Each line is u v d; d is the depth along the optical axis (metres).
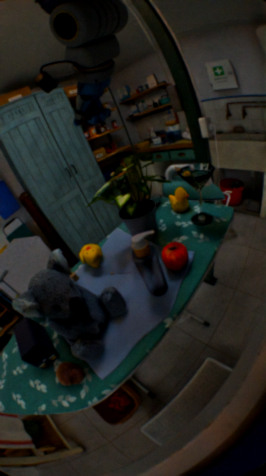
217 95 1.248
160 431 0.353
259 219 1.417
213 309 0.984
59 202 1.461
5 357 0.288
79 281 0.460
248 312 0.834
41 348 0.245
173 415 0.420
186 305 0.306
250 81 0.831
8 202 1.426
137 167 2.352
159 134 2.152
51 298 0.222
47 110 1.090
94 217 1.786
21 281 0.845
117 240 0.555
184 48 0.959
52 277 0.239
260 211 1.493
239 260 1.189
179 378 0.696
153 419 0.429
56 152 1.299
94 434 0.447
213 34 0.588
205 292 1.119
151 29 0.258
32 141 1.116
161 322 0.284
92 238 1.841
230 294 1.009
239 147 1.133
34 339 0.253
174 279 0.352
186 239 0.439
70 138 1.350
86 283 0.443
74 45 0.086
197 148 0.585
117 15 0.055
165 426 0.374
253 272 1.040
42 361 0.245
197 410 0.401
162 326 0.276
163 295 0.331
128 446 0.346
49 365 0.261
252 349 0.055
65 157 1.375
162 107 1.754
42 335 0.296
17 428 0.217
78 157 1.471
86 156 1.527
